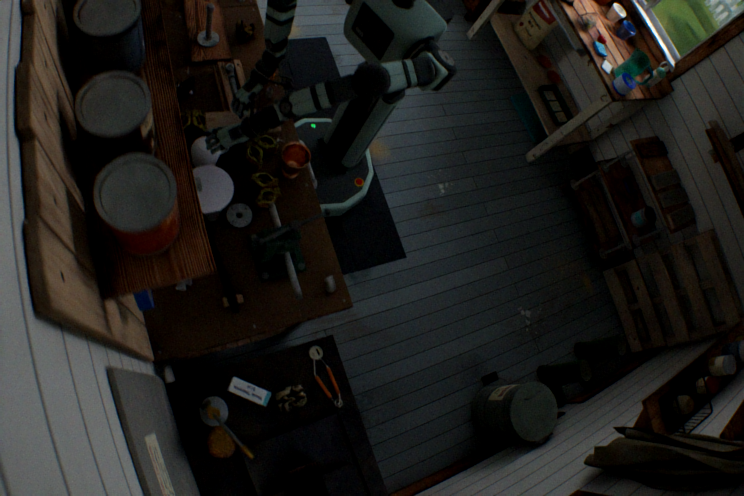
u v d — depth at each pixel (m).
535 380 2.571
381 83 1.063
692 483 1.102
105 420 0.508
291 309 1.360
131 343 0.797
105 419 0.510
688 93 2.339
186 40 1.514
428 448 2.245
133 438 0.585
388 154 2.702
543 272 2.824
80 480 0.344
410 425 2.254
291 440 1.312
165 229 0.605
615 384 2.553
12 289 0.321
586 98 3.044
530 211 2.938
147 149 0.669
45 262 0.378
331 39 2.838
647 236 2.562
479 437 2.352
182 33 1.517
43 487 0.262
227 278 1.294
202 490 1.184
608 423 1.981
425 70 1.188
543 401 2.104
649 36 2.443
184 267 0.673
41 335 0.367
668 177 2.474
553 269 2.859
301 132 2.270
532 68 3.035
